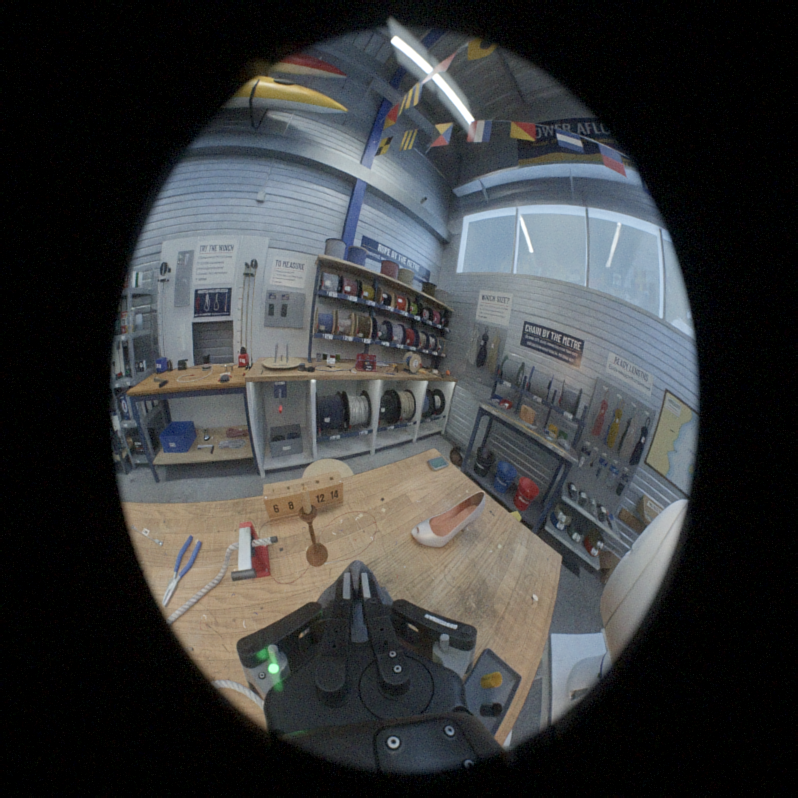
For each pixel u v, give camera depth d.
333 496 0.438
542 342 1.685
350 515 0.440
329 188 1.402
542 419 1.743
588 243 0.917
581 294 1.161
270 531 0.301
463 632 0.051
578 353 1.302
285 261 1.351
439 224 2.434
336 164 1.196
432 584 0.313
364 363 1.861
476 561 0.370
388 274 1.953
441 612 0.254
